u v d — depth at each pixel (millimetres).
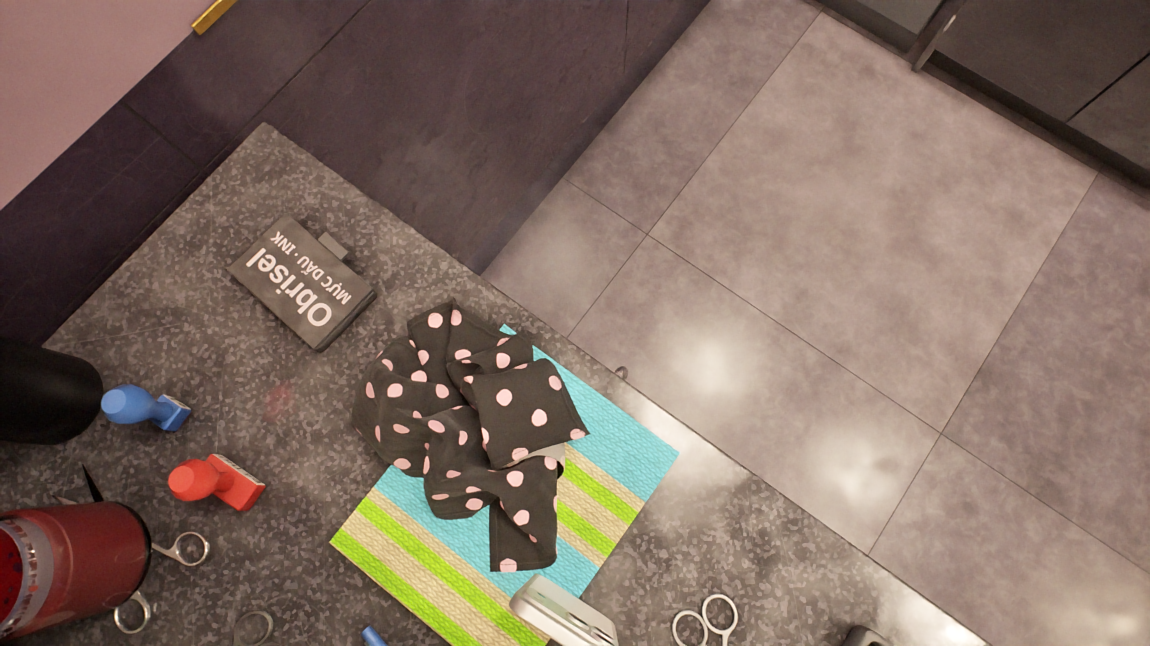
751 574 512
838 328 1497
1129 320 1502
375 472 531
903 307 1510
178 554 507
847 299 1514
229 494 507
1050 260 1540
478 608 501
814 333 1494
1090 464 1420
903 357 1480
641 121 1631
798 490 1405
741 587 509
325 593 508
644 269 1532
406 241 582
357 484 529
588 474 527
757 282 1524
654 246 1547
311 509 524
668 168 1599
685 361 1477
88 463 533
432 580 506
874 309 1508
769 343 1487
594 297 1515
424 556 511
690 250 1544
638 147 1613
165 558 514
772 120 1633
